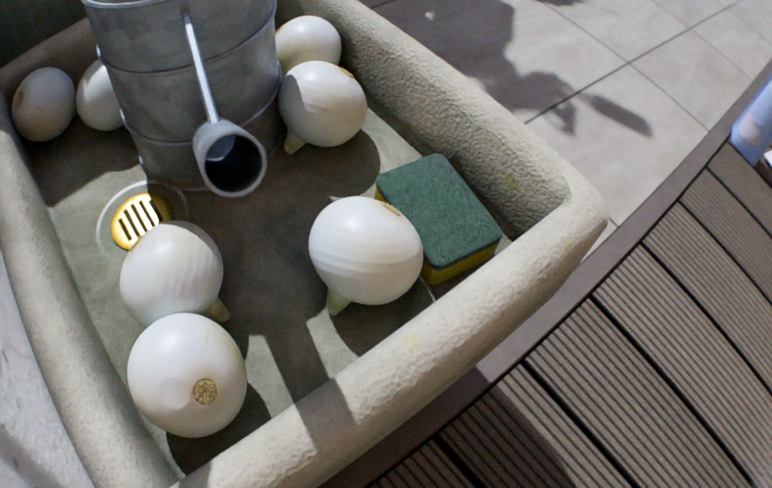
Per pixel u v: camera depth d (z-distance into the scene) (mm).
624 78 988
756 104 840
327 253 327
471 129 396
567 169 358
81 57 452
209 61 313
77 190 418
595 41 1052
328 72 398
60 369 256
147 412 271
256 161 209
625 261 740
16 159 350
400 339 288
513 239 419
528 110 894
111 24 270
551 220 339
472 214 390
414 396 288
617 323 689
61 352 262
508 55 979
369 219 327
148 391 266
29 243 301
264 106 393
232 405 293
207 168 272
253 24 323
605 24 1105
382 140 465
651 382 641
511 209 411
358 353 362
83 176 427
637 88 975
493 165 399
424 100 424
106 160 438
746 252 773
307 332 367
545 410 616
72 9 489
